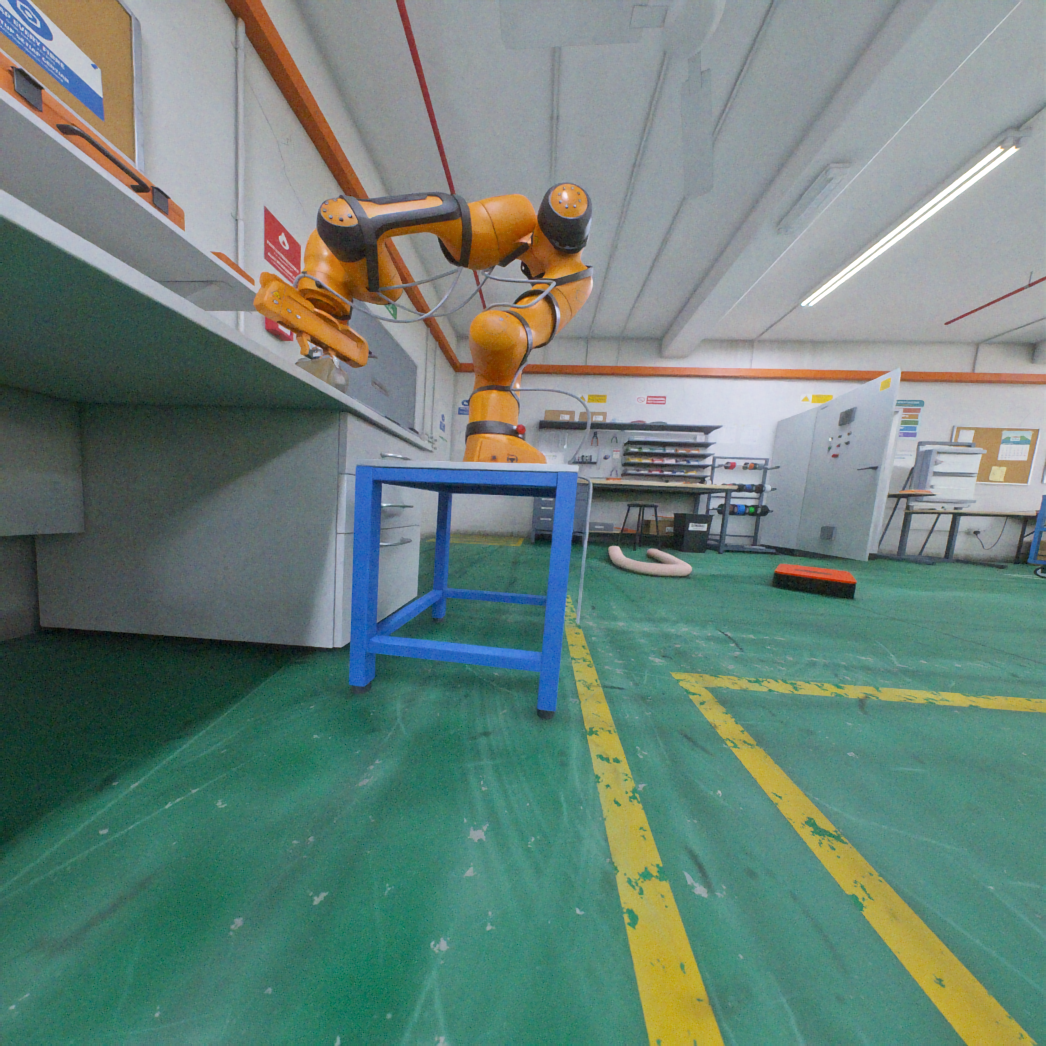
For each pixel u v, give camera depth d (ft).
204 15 3.075
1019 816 1.201
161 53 2.782
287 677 1.910
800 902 0.897
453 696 1.796
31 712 1.513
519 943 0.786
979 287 8.276
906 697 2.005
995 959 0.797
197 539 2.165
